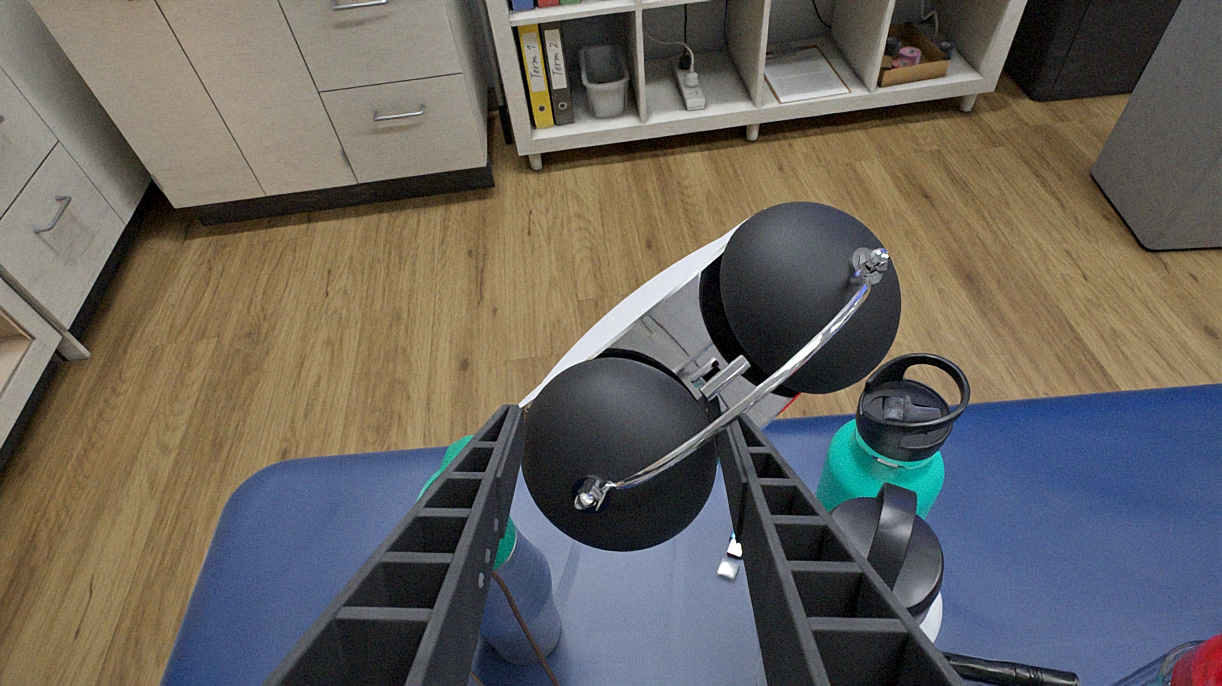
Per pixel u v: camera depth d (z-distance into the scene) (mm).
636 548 175
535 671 566
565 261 1904
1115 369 1527
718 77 2224
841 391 1548
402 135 1912
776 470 144
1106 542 598
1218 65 1493
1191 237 1700
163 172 1915
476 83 2049
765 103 2102
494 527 137
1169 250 1748
